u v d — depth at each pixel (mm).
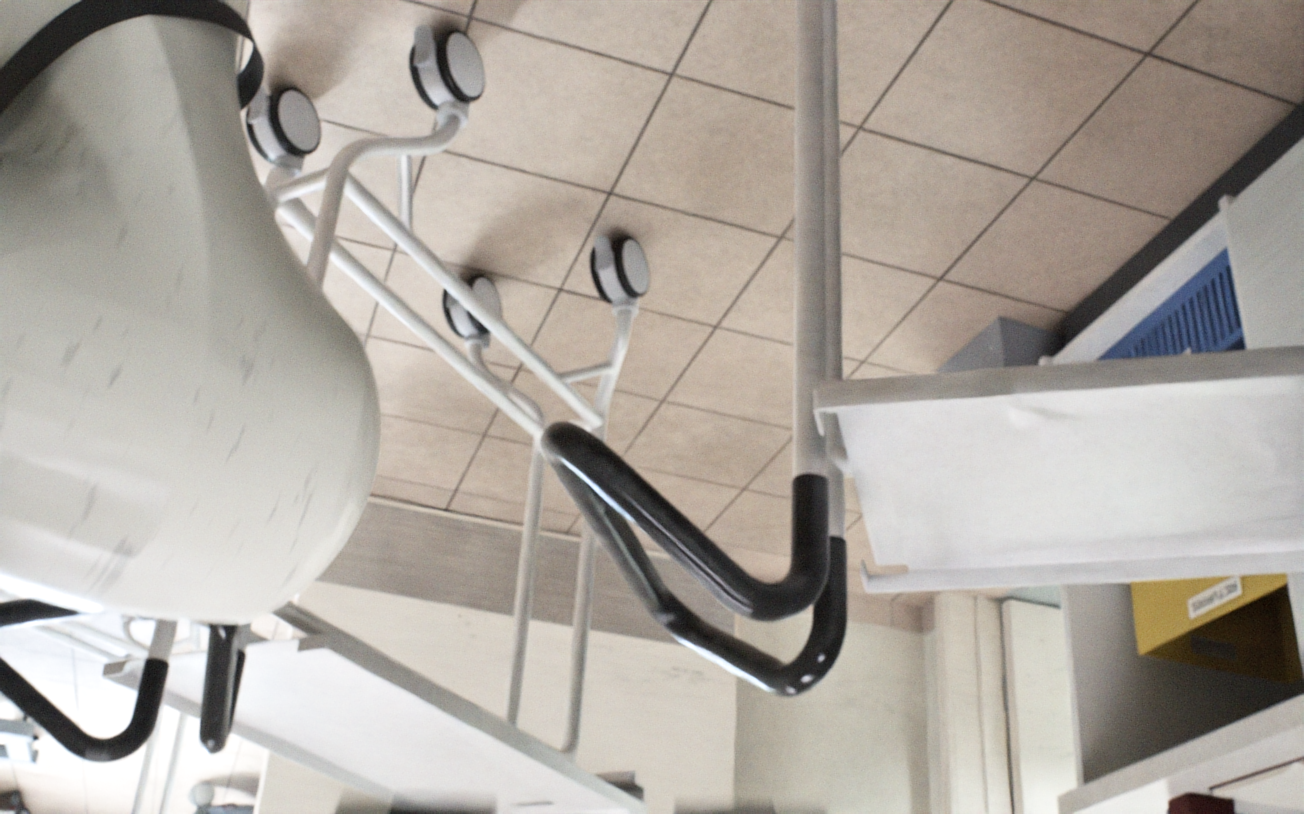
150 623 4169
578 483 1064
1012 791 3542
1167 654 2125
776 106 2072
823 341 1133
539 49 1996
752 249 2382
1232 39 1896
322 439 372
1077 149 2113
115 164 362
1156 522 1150
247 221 381
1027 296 2454
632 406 2868
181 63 382
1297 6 1836
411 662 3134
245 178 391
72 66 378
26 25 384
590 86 2057
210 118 385
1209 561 1196
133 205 357
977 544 1205
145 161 365
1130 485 1095
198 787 5787
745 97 2060
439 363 2763
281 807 2894
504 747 1827
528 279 2496
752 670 1174
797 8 1328
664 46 1978
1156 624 2085
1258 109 2011
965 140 2112
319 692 1671
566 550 3391
